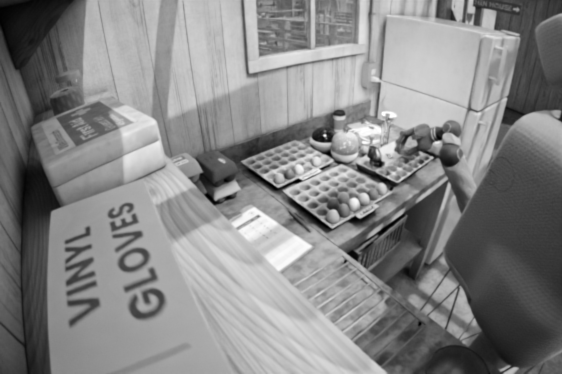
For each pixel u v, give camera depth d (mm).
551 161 433
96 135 389
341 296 778
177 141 1139
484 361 526
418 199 1264
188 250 317
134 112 452
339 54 1406
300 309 256
